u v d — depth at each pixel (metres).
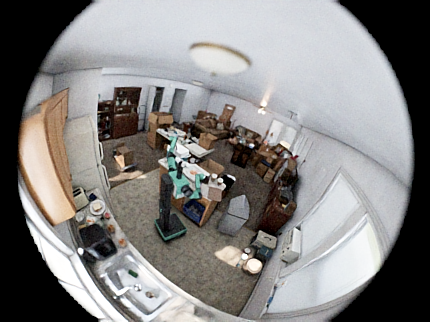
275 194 2.862
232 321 0.388
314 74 0.269
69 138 0.664
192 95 7.027
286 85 0.591
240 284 1.340
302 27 0.100
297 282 0.697
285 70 0.383
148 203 2.326
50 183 0.234
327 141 2.037
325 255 0.662
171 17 0.172
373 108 0.131
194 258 1.657
